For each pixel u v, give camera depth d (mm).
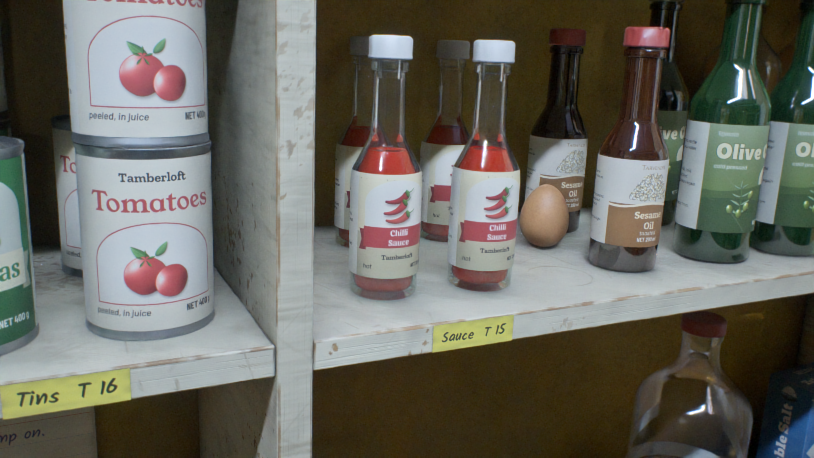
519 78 768
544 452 907
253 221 455
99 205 409
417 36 709
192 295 436
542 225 640
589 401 920
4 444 630
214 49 523
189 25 404
